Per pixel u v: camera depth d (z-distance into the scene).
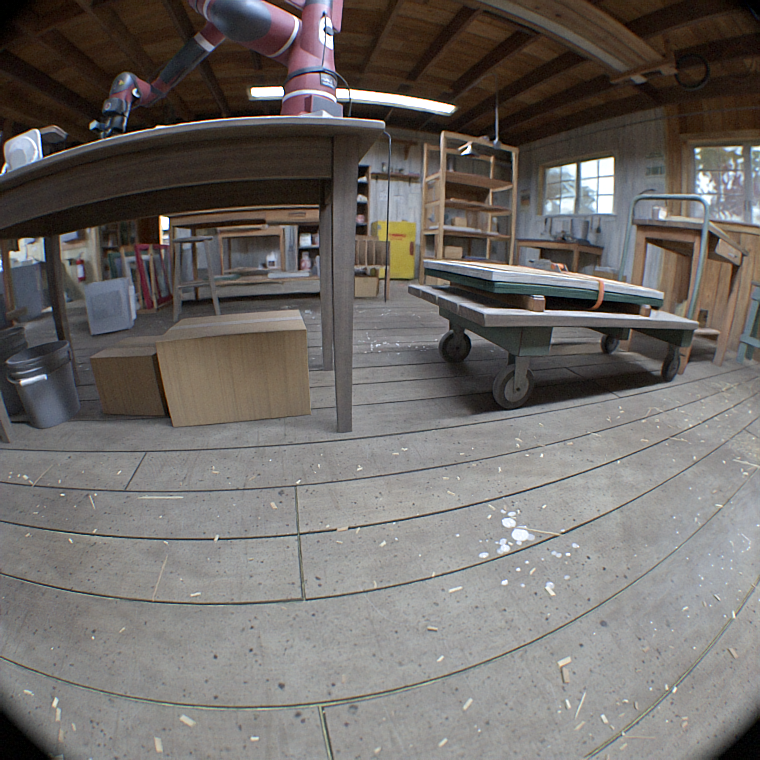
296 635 0.351
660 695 0.194
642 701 0.198
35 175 0.413
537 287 0.864
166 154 0.533
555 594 0.404
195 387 0.819
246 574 0.439
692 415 0.942
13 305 2.326
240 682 0.270
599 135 3.169
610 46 1.329
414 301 3.051
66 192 0.478
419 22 2.003
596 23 1.139
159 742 0.157
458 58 2.601
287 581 0.438
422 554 0.504
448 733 0.224
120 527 0.468
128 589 0.354
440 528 0.562
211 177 0.584
